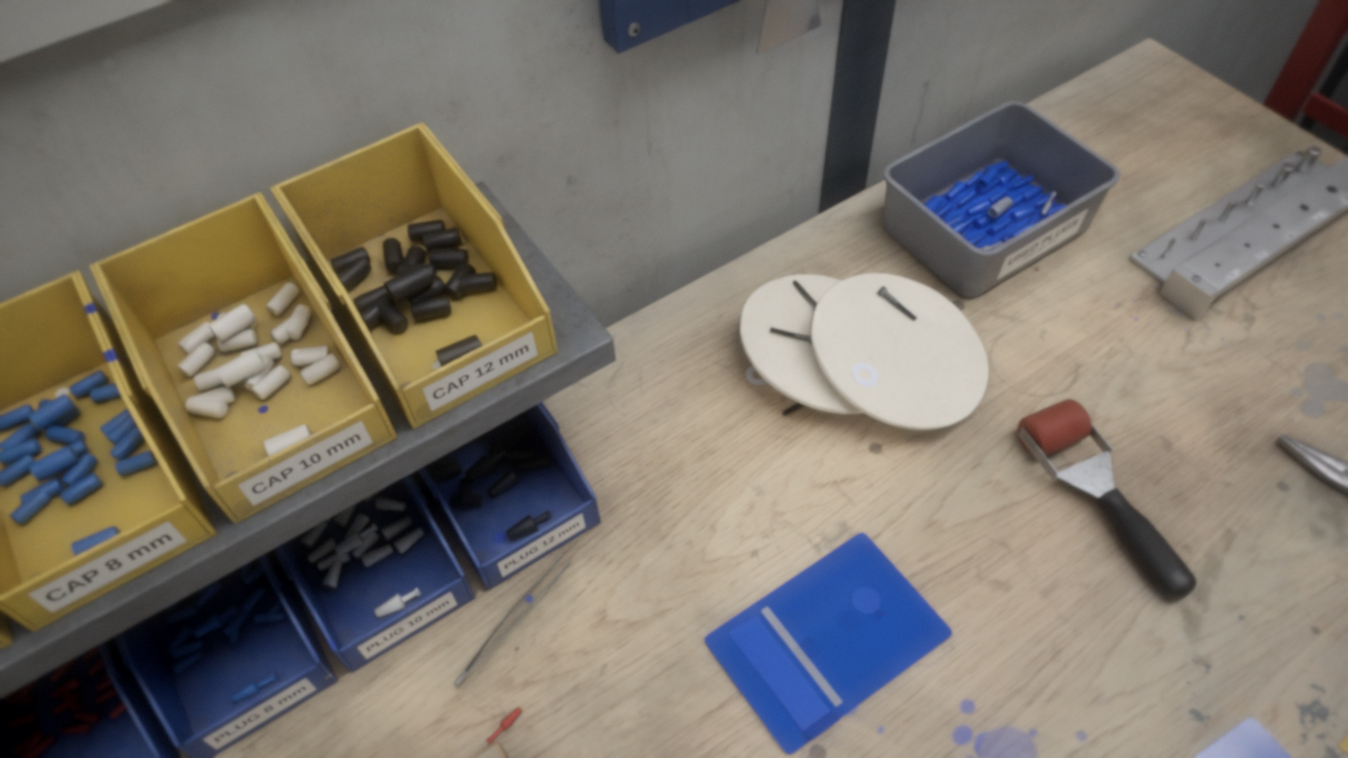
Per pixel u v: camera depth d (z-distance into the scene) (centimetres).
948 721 67.4
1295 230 88.4
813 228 95.4
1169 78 106.7
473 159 70.7
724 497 78.3
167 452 54.1
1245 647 69.7
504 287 64.9
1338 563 73.2
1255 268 86.5
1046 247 90.0
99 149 55.0
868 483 78.6
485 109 68.3
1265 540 74.5
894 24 87.7
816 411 82.8
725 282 91.7
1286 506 76.1
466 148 69.7
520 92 69.1
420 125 64.0
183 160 58.3
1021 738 66.6
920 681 69.1
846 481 78.8
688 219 89.6
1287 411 81.2
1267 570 73.1
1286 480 77.4
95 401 60.0
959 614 71.9
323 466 56.5
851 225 95.4
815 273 92.0
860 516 76.9
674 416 83.0
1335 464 76.8
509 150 72.1
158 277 60.4
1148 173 98.2
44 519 55.8
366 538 75.6
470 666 70.4
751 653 70.3
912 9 87.8
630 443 81.6
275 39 56.5
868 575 73.6
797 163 93.4
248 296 65.3
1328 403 81.5
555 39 67.8
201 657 71.6
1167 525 75.5
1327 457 77.2
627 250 87.6
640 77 74.6
